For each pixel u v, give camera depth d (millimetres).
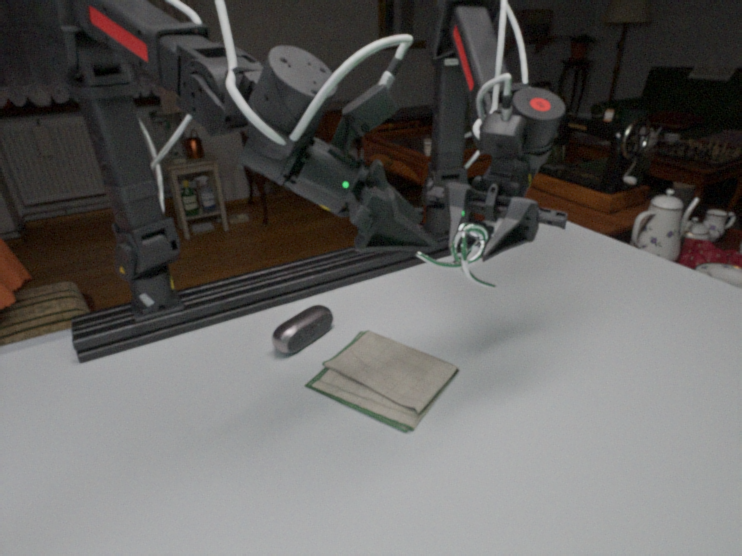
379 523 472
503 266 960
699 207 3105
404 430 575
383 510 485
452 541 455
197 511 486
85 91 574
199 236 3254
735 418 590
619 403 615
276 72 379
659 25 4452
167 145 680
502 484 510
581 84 4713
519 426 582
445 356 705
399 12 3852
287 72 386
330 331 766
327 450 553
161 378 669
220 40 3291
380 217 421
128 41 491
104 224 3471
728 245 1495
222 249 3064
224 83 433
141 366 693
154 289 720
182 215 3129
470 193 579
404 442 563
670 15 4351
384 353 699
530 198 1696
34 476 526
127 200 636
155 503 495
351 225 3396
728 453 543
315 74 406
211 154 3226
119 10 482
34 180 3236
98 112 587
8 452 557
